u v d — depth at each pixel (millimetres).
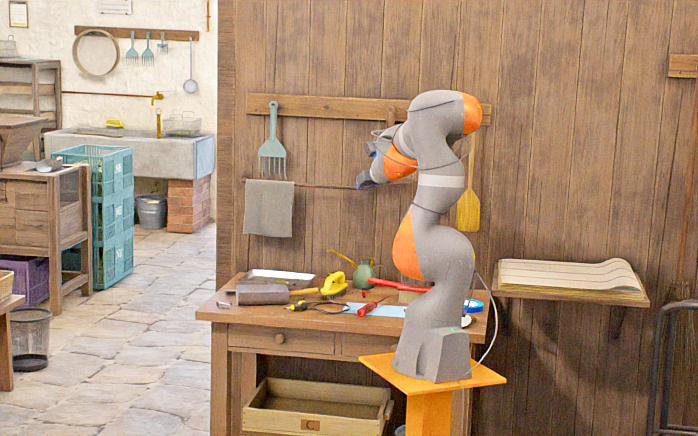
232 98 4069
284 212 4030
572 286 3585
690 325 3834
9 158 6493
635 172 3865
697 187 3838
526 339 4052
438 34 3891
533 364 4066
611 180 3884
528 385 4085
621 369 4011
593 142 3870
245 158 4108
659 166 3846
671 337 3671
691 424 4005
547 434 4109
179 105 9207
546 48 3835
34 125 6548
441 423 3190
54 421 4794
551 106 3871
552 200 3935
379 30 3926
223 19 4017
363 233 4083
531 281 3627
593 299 3544
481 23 3858
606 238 3927
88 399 5063
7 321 5074
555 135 3888
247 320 3601
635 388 4015
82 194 6715
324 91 4004
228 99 4073
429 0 3874
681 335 3832
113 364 5574
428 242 3050
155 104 9243
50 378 5336
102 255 7070
